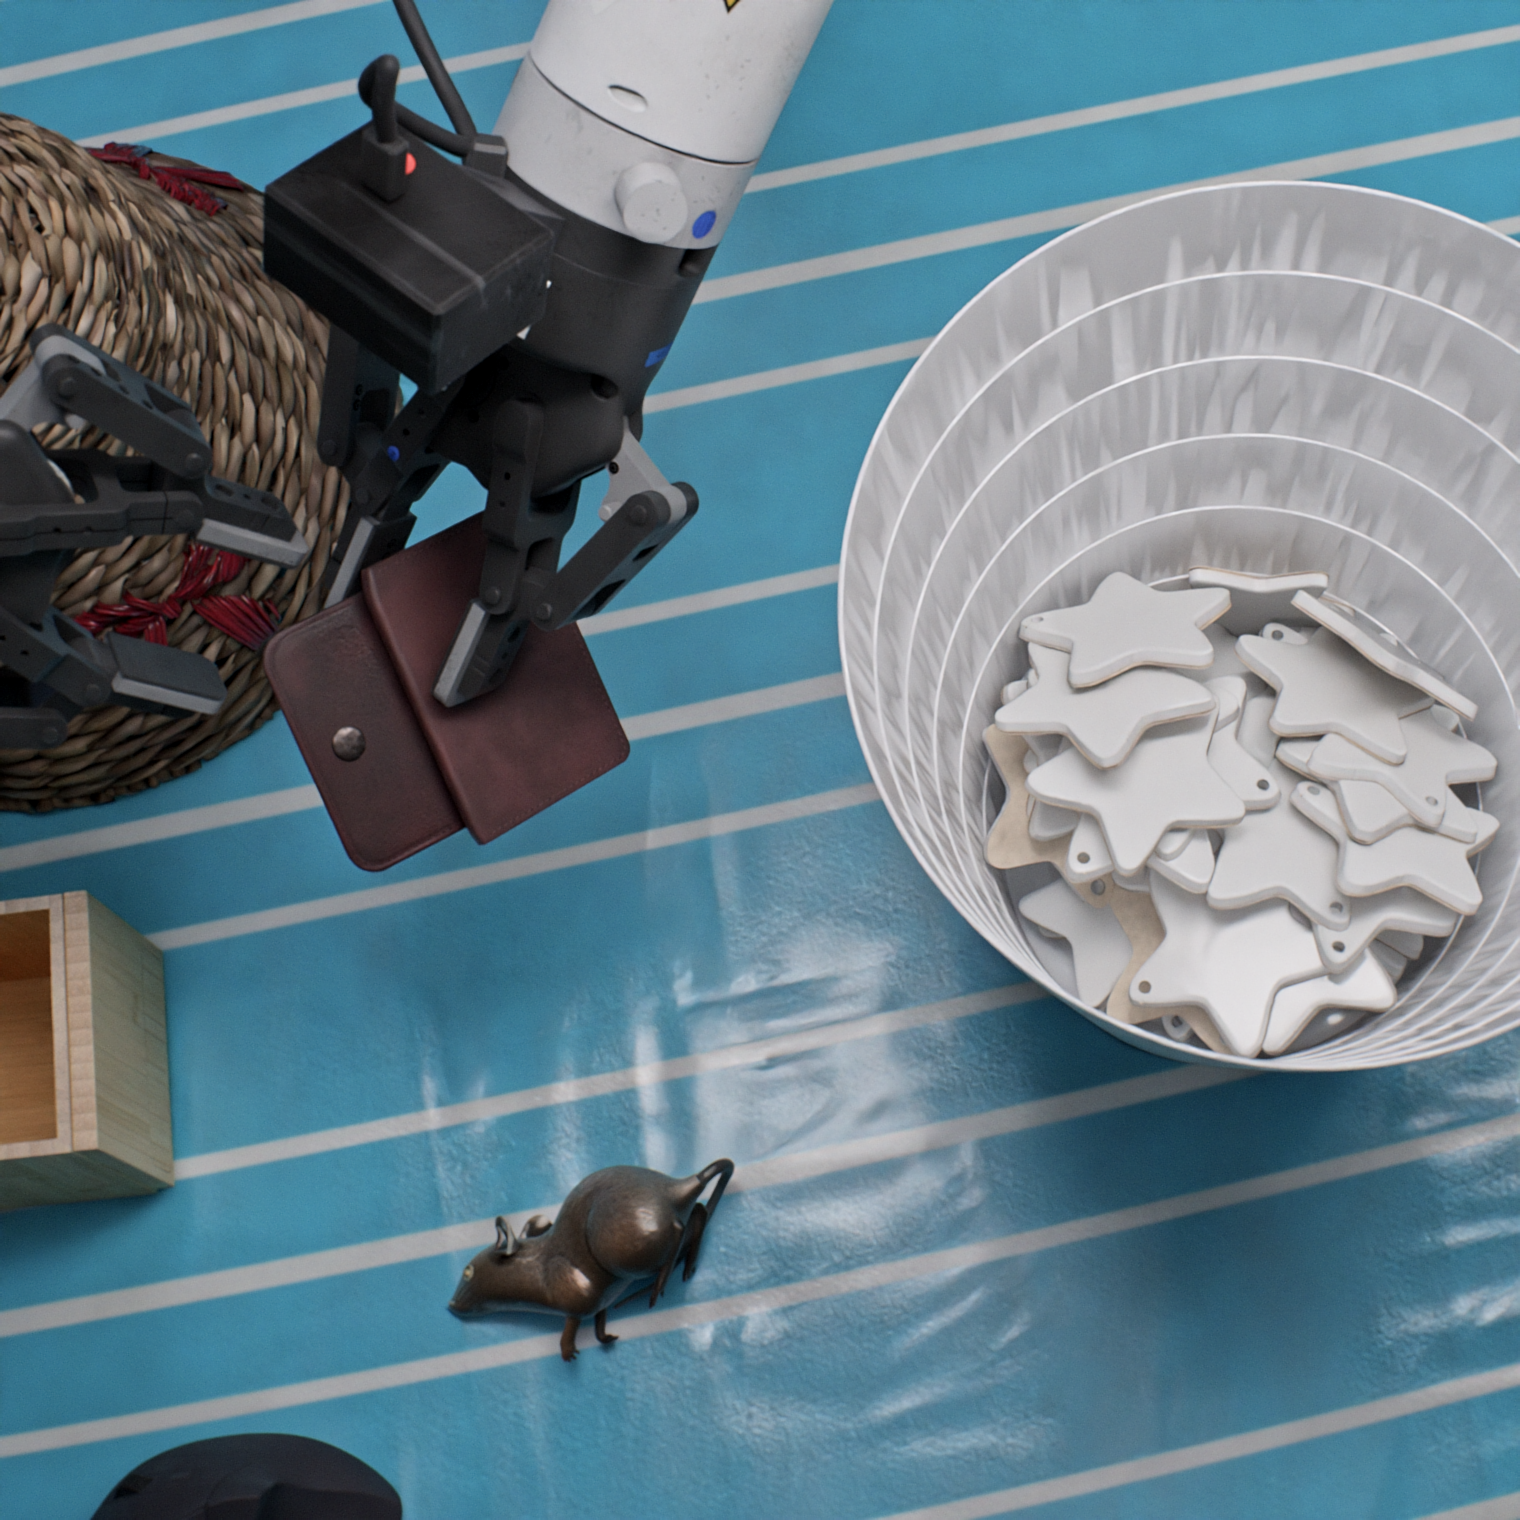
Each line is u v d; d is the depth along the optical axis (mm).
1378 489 963
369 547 832
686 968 1031
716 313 1138
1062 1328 975
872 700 815
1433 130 1165
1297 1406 961
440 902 1043
